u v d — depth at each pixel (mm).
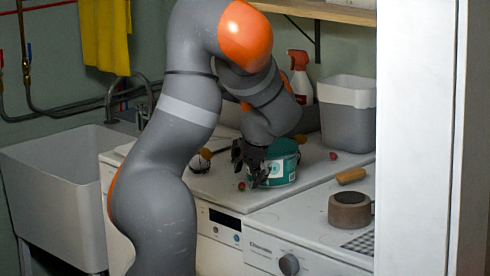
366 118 2714
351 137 2749
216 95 1885
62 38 3476
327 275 2154
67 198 2984
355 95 2687
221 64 2020
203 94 1865
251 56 1873
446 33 1198
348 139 2760
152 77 3837
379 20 1283
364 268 2063
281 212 2356
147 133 1899
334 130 2790
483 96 1244
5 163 3256
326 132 2816
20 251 3420
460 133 1228
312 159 2731
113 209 1896
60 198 3021
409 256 1342
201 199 2516
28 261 3435
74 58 3535
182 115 1855
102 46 3093
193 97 1857
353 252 2106
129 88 3718
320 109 2813
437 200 1278
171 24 1907
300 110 2224
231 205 2422
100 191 2962
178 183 1879
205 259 2572
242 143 2354
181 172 1969
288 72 3351
